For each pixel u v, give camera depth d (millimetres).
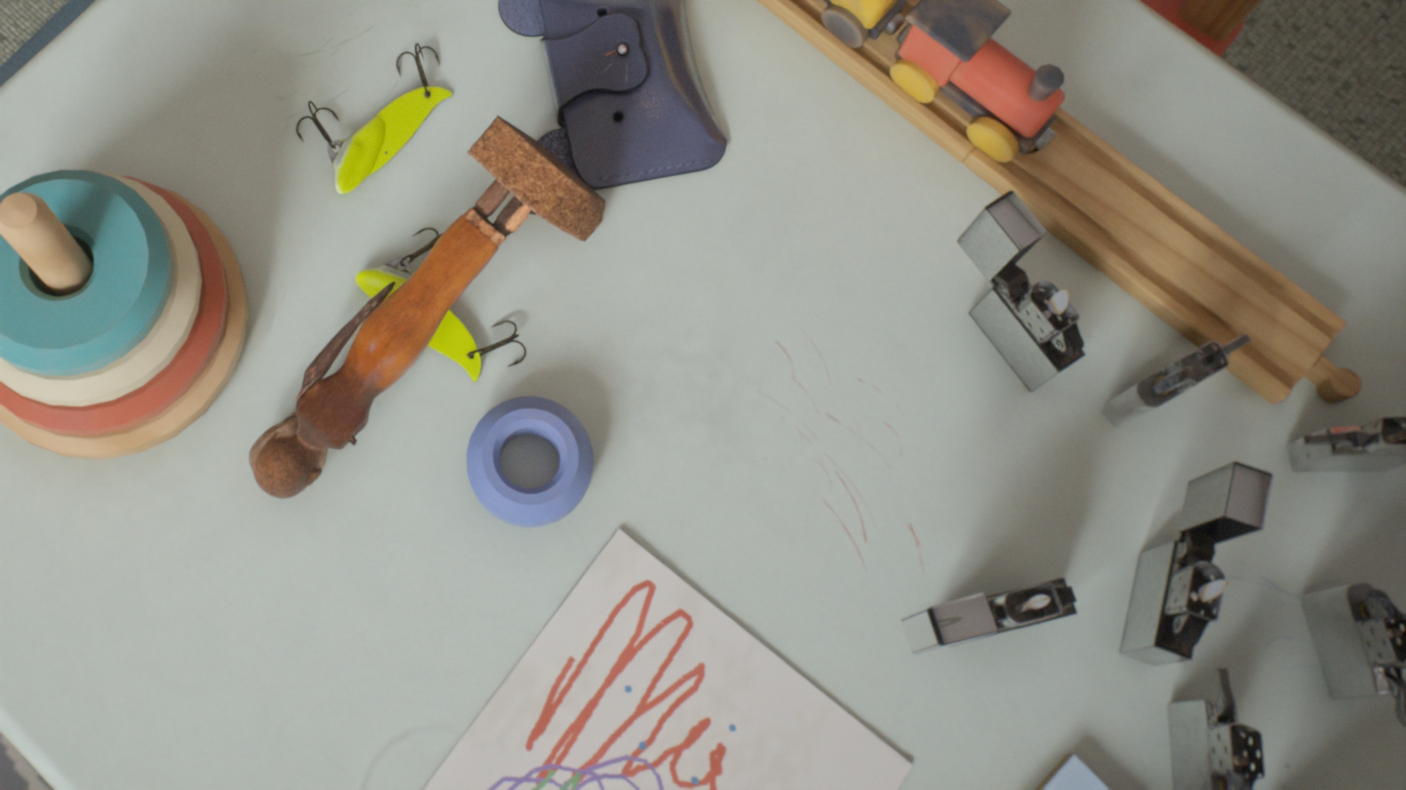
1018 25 683
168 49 682
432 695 595
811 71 677
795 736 589
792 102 672
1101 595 606
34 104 674
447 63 679
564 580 608
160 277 571
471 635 602
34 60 682
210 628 603
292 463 600
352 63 679
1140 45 680
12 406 597
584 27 670
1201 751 561
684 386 633
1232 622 603
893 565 610
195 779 586
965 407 629
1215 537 577
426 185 661
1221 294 631
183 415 615
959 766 586
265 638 602
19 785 1059
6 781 1059
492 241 598
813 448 624
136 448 614
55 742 591
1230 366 629
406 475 622
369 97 674
